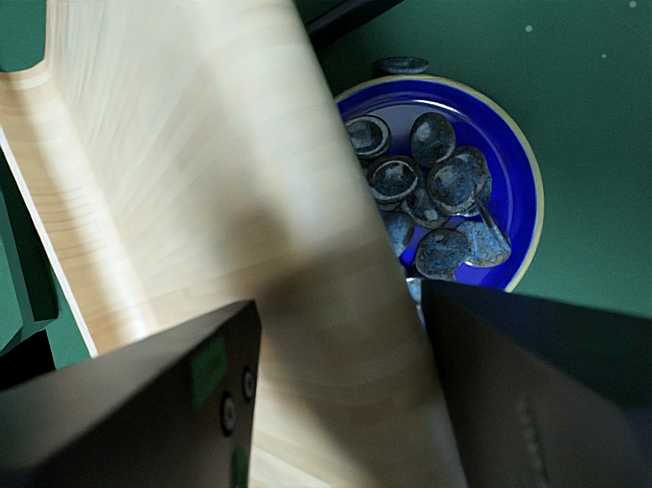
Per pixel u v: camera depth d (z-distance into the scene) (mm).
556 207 362
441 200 345
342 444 117
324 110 106
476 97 351
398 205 357
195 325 93
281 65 102
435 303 105
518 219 356
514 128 346
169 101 129
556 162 363
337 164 105
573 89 362
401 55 379
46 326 416
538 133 365
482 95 350
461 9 374
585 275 358
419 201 364
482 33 371
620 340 51
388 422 105
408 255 369
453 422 100
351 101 368
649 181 354
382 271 106
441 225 360
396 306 106
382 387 104
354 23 371
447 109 366
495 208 361
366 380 104
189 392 70
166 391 62
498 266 359
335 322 104
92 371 65
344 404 109
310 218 103
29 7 424
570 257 360
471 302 84
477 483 84
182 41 111
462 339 83
